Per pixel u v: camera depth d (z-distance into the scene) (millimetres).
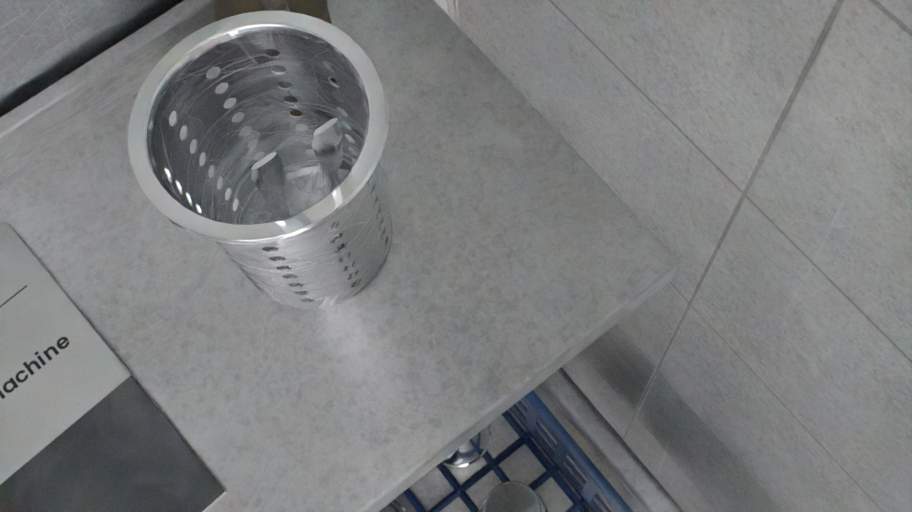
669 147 618
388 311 537
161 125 446
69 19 543
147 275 553
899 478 637
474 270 544
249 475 508
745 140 534
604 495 946
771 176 535
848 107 440
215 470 510
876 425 617
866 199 473
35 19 528
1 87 548
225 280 549
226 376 528
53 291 548
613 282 537
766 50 466
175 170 460
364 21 609
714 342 767
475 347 527
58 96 559
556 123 759
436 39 601
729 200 594
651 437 1130
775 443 793
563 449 977
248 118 508
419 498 1048
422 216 557
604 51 611
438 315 535
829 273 547
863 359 577
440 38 602
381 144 423
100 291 551
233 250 458
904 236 465
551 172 564
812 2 416
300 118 521
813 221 527
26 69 550
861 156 454
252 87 488
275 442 514
